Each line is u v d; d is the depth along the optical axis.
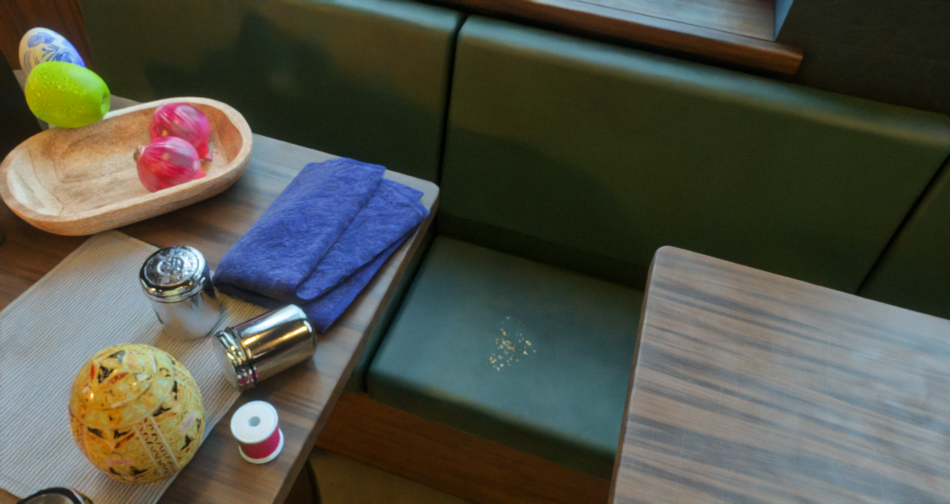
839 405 0.701
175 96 1.235
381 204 0.830
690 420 0.678
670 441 0.661
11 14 1.415
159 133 0.827
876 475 0.651
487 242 1.225
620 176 1.052
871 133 0.906
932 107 0.952
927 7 0.871
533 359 1.063
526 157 1.084
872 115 0.910
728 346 0.744
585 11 0.984
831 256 1.022
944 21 0.877
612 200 1.081
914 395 0.716
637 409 0.683
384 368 1.035
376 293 0.764
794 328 0.767
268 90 1.164
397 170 1.177
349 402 1.150
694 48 0.968
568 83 0.992
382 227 0.803
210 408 0.652
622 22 0.976
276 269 0.725
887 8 0.884
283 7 1.065
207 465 0.616
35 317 0.711
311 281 0.738
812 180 0.965
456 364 1.048
